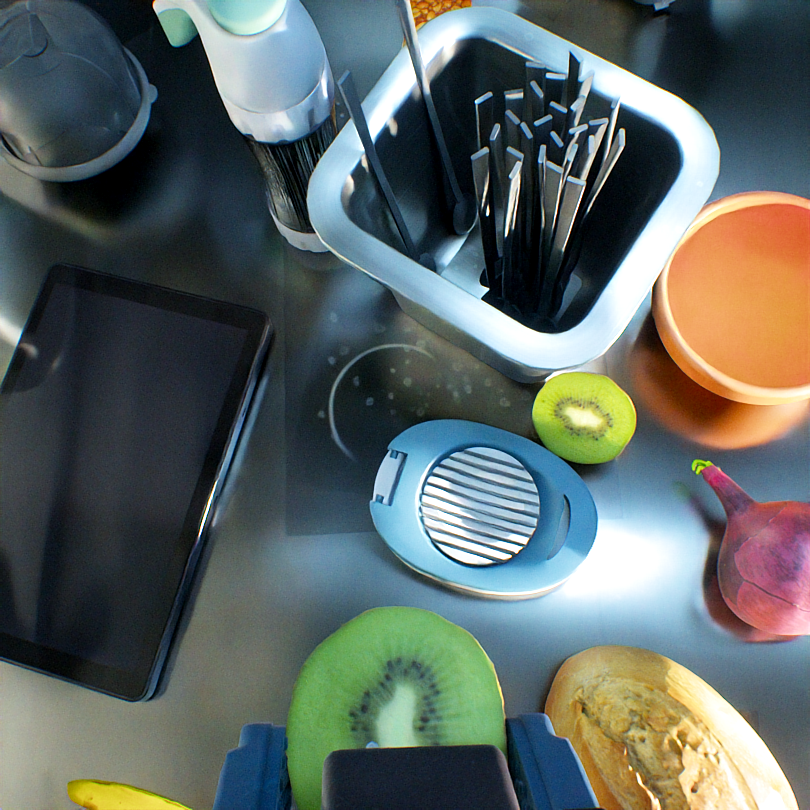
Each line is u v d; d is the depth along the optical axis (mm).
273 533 600
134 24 713
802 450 584
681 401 599
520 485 560
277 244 654
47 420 615
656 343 611
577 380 566
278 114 493
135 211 671
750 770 471
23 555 592
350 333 631
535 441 601
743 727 489
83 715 580
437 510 560
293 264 649
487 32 510
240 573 595
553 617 571
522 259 571
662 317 554
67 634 577
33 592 585
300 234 624
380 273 478
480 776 161
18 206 680
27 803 569
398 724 232
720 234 595
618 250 592
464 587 572
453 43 513
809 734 541
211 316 624
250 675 578
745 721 499
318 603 586
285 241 654
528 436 602
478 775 161
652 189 522
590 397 565
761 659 554
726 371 583
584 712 500
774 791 473
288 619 585
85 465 604
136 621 575
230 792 205
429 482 568
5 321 656
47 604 583
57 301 637
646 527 580
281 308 641
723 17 670
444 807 153
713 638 560
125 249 663
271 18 447
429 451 568
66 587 584
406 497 562
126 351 623
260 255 653
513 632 571
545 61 502
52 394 620
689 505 581
